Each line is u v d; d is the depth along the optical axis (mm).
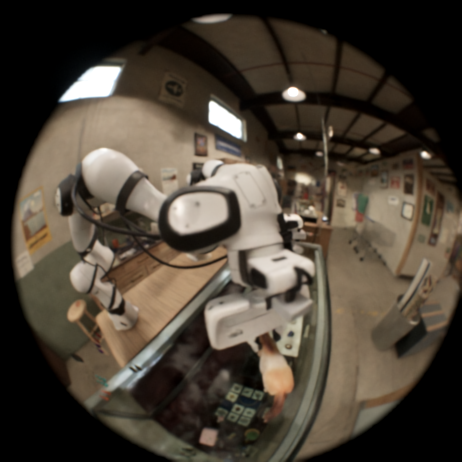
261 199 165
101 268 316
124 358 244
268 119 4074
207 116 1895
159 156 1408
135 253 973
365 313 1016
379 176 1955
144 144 1122
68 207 111
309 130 4369
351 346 724
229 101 2271
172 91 966
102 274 324
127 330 378
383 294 1137
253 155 4345
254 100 2448
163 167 1535
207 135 2108
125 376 134
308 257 2229
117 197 166
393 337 373
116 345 281
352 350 676
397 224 1416
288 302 124
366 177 2777
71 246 567
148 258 1105
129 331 377
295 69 888
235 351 604
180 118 1413
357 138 3258
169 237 141
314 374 200
